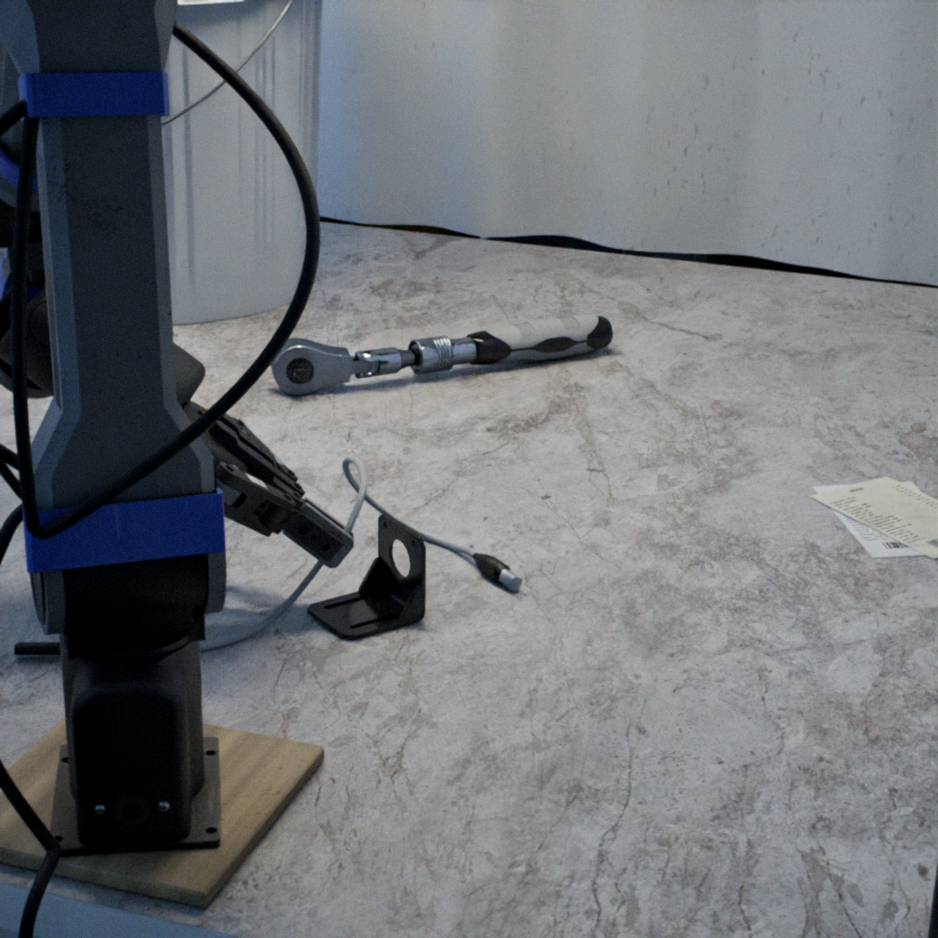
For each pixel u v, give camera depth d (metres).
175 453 0.829
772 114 1.800
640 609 1.152
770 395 1.499
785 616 1.146
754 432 1.425
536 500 1.301
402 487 1.317
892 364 1.572
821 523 1.274
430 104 1.896
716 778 0.976
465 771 0.978
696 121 1.815
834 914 0.871
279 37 1.589
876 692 1.062
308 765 0.965
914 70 1.720
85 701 0.862
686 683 1.068
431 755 0.992
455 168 1.904
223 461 1.083
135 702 0.864
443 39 1.868
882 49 1.724
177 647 0.893
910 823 0.941
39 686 1.052
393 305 1.695
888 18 1.712
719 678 1.074
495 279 1.773
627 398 1.487
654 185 1.843
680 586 1.182
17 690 1.047
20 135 1.018
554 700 1.048
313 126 1.676
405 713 1.032
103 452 0.856
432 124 1.903
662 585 1.182
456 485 1.322
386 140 1.910
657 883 0.891
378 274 1.781
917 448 1.401
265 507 1.095
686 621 1.138
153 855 0.889
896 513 1.288
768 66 1.786
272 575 1.186
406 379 1.518
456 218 1.920
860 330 1.653
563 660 1.090
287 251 1.674
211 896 0.869
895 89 1.731
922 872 0.902
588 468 1.355
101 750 0.871
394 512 1.278
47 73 0.793
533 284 1.761
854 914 0.871
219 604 0.892
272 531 1.095
